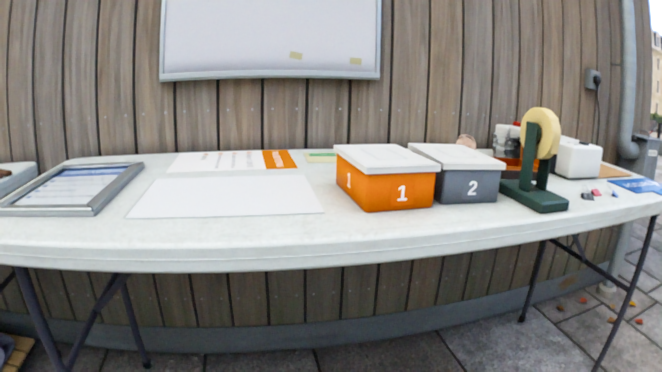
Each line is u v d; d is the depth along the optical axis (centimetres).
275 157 93.3
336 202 61.7
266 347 124.7
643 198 65.6
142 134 97.3
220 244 45.4
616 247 140.9
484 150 113.7
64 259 41.3
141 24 88.7
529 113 61.8
